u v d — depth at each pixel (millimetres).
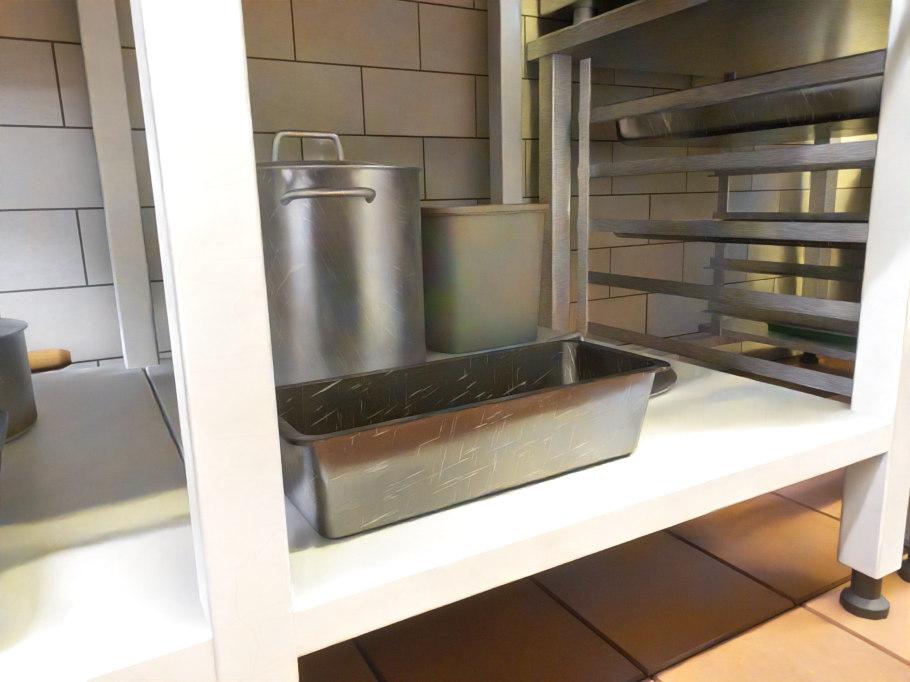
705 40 1040
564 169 1147
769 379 1469
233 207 297
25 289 860
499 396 570
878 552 625
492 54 1073
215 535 317
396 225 688
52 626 337
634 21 933
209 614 325
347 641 632
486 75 1127
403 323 713
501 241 892
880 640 616
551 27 1171
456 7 1081
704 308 1477
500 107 1071
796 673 577
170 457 557
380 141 1054
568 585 713
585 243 1147
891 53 564
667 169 975
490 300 902
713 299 932
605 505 450
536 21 1155
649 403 666
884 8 889
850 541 647
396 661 603
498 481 462
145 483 506
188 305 295
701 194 1415
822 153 774
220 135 290
